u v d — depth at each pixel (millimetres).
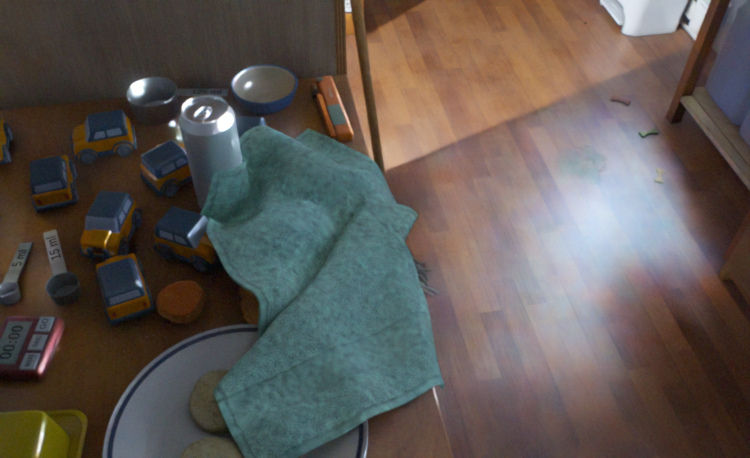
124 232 889
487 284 2036
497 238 2155
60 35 1048
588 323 1948
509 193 2286
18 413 681
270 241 845
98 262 890
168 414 742
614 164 2383
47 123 1071
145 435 722
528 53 2818
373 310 833
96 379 778
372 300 839
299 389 743
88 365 790
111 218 870
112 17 1043
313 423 715
